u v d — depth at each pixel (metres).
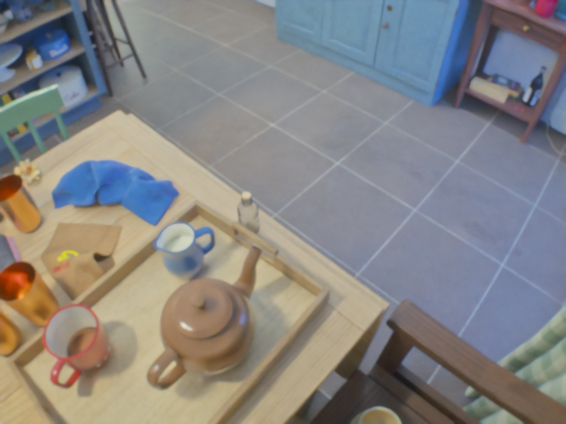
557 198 1.845
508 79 2.193
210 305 0.534
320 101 2.338
